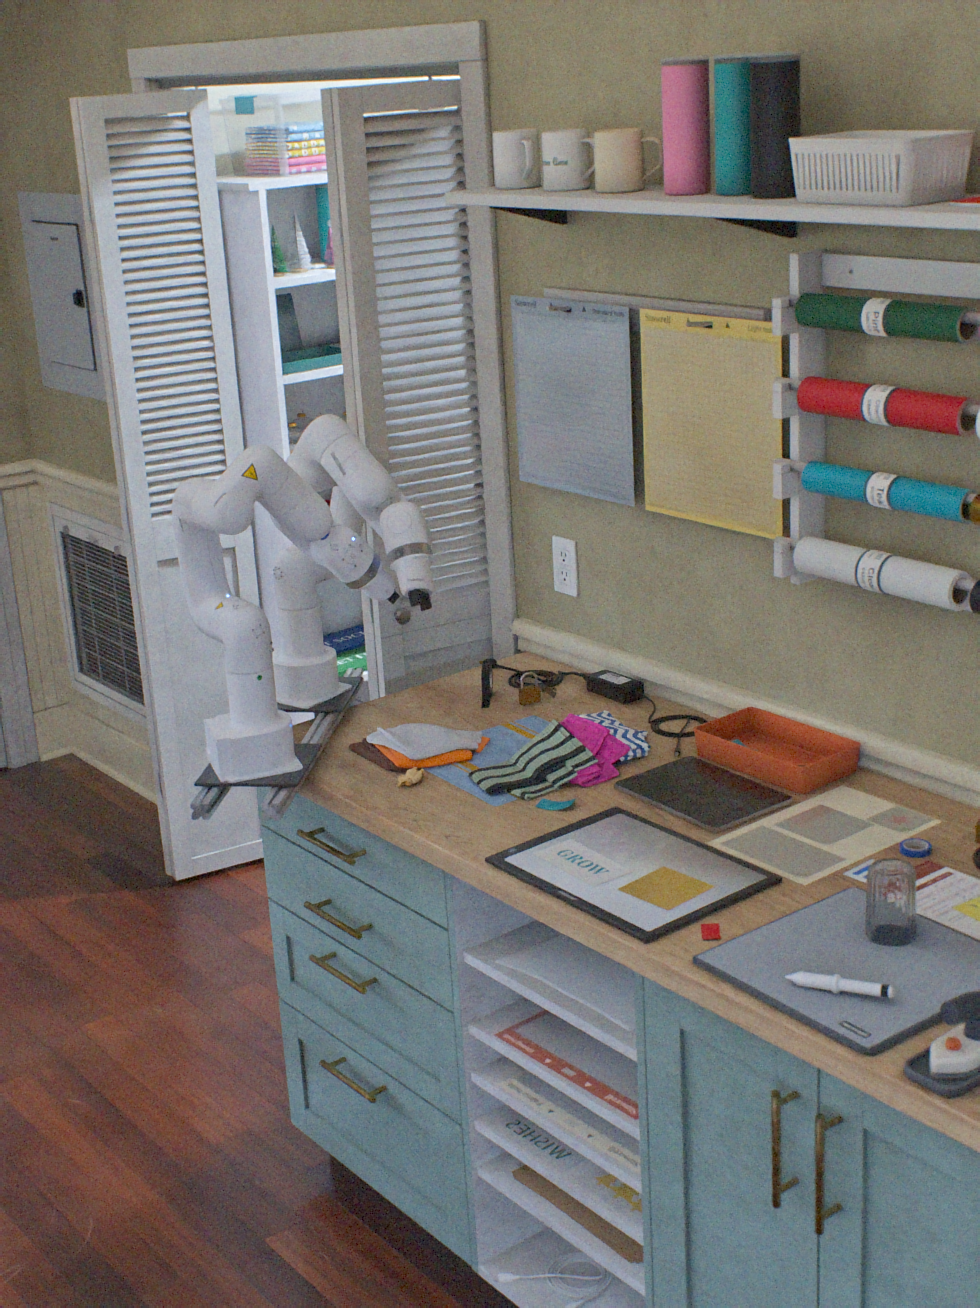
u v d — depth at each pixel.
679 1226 2.543
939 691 2.823
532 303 3.326
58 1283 3.233
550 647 3.588
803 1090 2.258
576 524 3.450
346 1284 3.181
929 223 2.359
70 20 4.613
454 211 3.499
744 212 2.616
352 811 2.951
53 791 5.442
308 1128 3.446
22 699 5.609
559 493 3.469
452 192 3.162
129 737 5.399
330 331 4.983
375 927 3.044
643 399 3.144
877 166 2.619
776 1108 2.243
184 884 4.770
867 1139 2.197
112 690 5.392
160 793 4.713
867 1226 2.235
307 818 3.147
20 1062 3.963
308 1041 3.356
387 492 3.047
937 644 2.804
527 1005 2.941
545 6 3.172
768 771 2.908
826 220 2.497
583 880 2.600
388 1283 3.177
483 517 3.688
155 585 4.517
